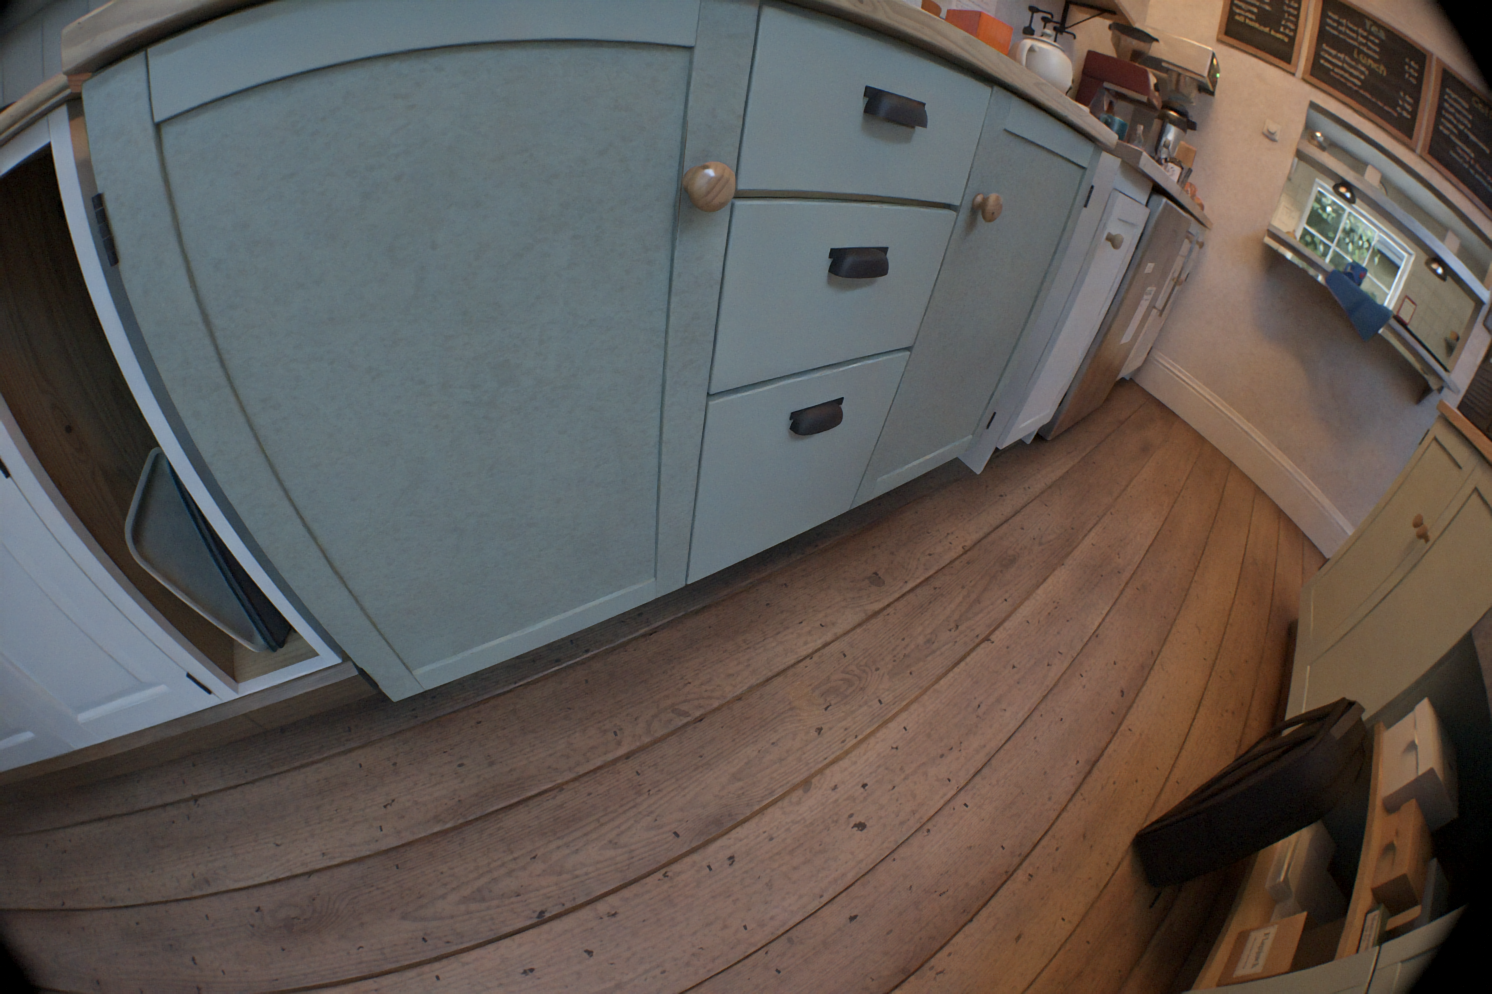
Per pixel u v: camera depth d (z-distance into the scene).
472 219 0.303
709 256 0.428
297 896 0.397
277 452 0.310
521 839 0.563
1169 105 1.168
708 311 0.470
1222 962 0.279
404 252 0.289
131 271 0.158
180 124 0.135
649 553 0.690
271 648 0.550
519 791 0.614
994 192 0.586
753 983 0.451
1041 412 1.245
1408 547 0.427
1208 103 1.143
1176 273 1.405
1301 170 2.125
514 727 0.685
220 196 0.182
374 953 0.380
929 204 0.557
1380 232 1.612
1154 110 1.128
